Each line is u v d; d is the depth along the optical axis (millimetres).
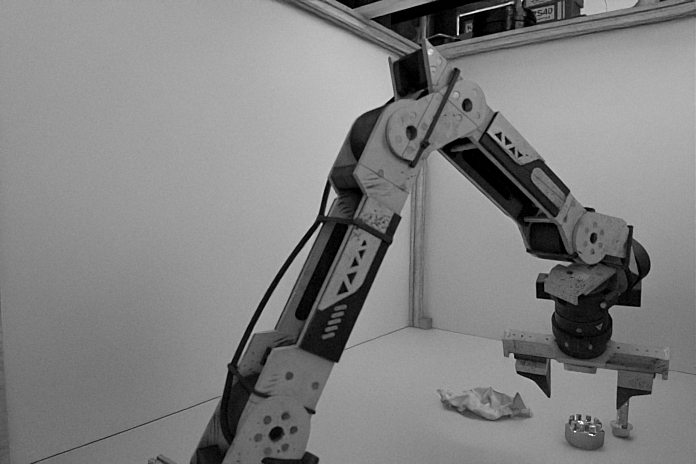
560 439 709
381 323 1258
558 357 587
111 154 681
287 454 376
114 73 677
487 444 693
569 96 1109
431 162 1331
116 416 707
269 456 369
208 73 800
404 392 881
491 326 1252
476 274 1268
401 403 832
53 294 630
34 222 607
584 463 640
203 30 787
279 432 380
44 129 610
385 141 399
